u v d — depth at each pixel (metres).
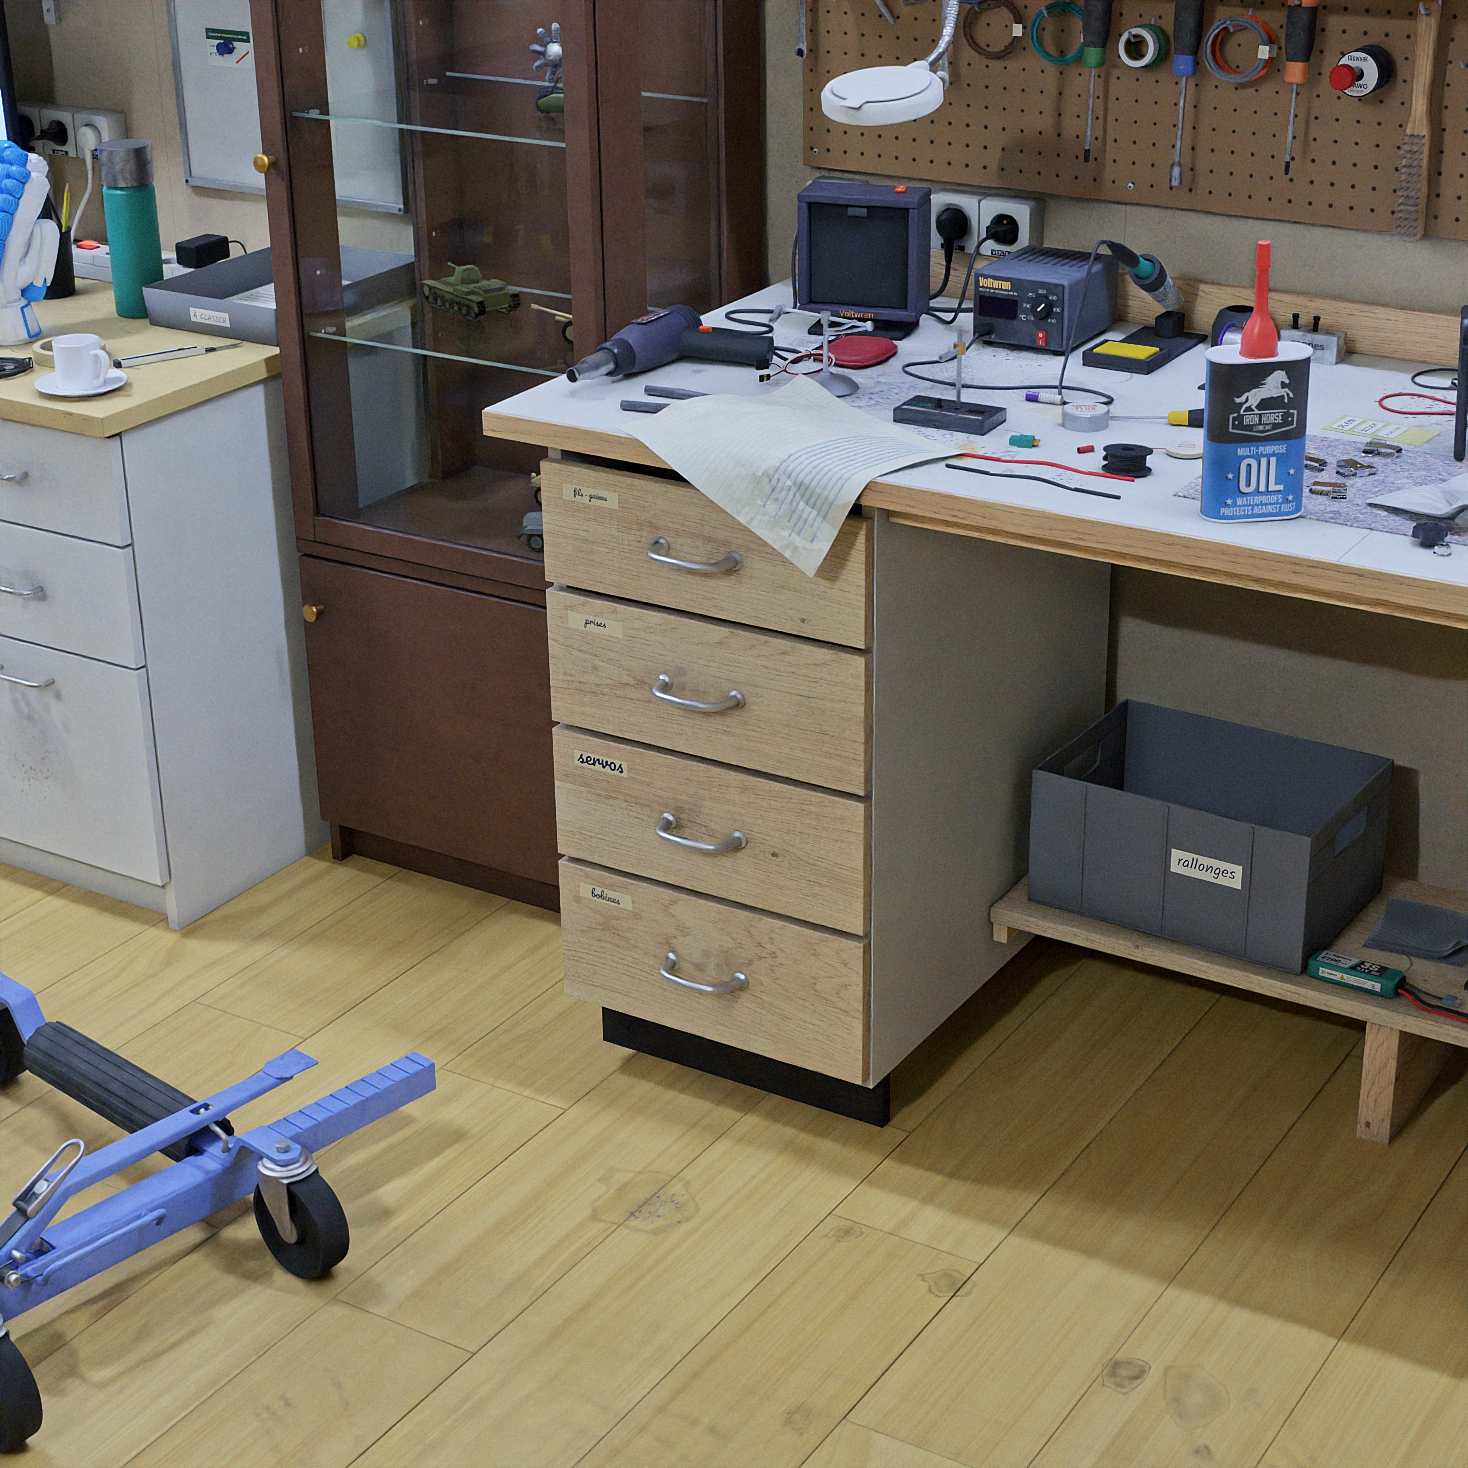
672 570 2.948
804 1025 3.083
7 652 3.601
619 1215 3.010
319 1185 2.865
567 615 3.053
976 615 3.071
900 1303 2.851
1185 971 3.155
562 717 3.113
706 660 2.968
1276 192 3.106
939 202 3.336
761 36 3.435
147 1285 2.899
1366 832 3.195
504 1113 3.210
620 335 3.063
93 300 3.835
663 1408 2.694
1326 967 3.081
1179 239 3.228
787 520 2.788
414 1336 2.809
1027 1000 3.444
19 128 3.957
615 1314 2.840
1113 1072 3.278
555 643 3.078
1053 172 3.247
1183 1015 3.404
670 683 3.004
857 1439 2.646
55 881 3.794
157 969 3.552
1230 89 3.091
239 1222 3.006
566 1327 2.820
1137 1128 3.162
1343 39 3.000
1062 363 3.112
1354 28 2.989
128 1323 2.836
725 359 3.115
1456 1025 2.995
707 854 3.069
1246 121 3.094
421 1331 2.817
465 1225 2.996
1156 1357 2.760
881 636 2.872
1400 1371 2.733
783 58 3.430
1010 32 3.212
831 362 3.083
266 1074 2.989
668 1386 2.727
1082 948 3.571
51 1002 3.474
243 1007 3.455
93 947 3.611
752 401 2.966
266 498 3.623
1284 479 2.578
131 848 3.609
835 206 3.188
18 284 3.592
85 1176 2.806
